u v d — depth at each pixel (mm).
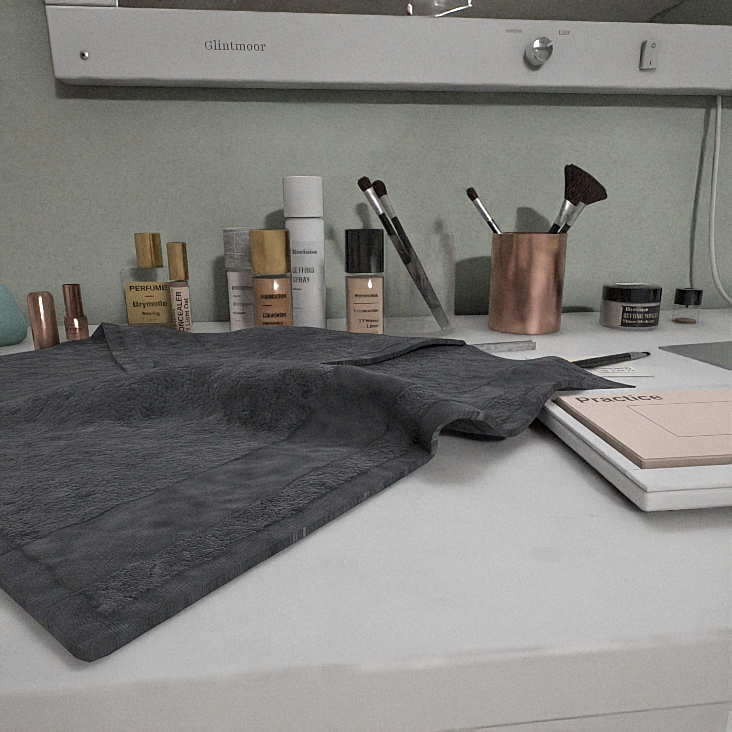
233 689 148
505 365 412
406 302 669
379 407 281
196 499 230
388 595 178
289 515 217
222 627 165
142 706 146
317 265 552
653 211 674
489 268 669
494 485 250
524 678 157
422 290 551
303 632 163
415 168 632
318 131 612
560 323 575
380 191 581
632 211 671
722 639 162
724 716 192
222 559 190
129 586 177
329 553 201
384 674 152
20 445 285
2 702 142
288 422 299
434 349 466
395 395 273
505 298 558
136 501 229
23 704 142
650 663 161
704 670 164
